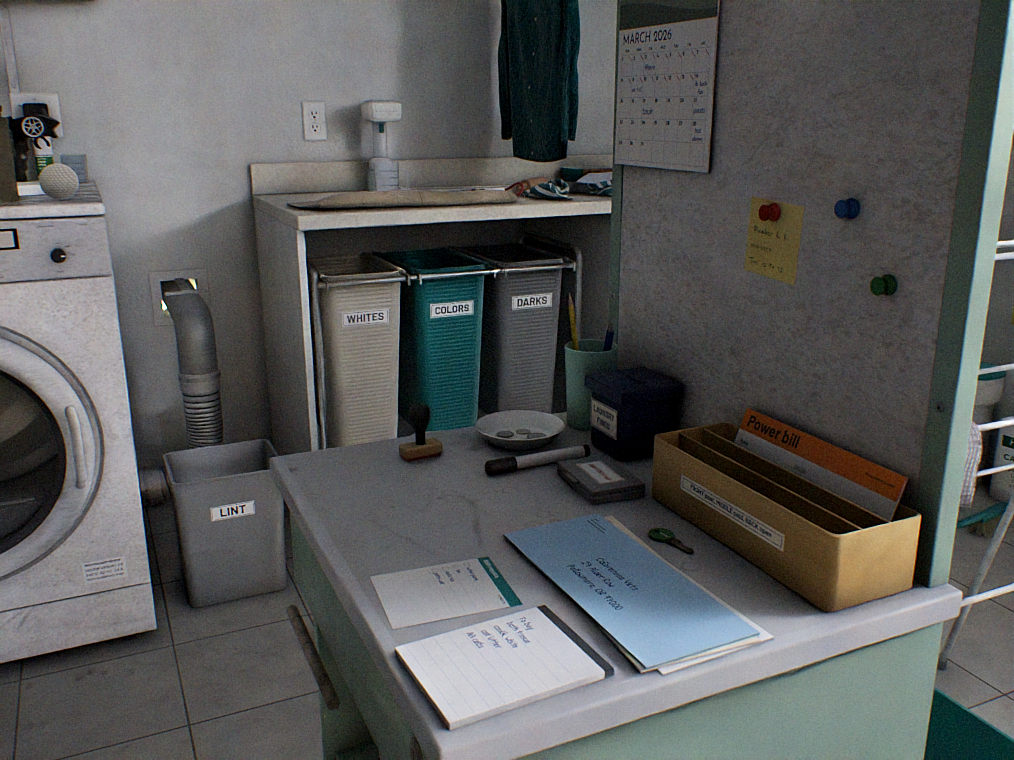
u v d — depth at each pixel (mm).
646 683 654
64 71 2440
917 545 786
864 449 829
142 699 1862
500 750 605
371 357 2523
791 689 737
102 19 2447
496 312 2672
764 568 806
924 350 756
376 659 710
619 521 910
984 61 675
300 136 2741
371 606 755
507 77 2840
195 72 2576
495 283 2643
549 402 2821
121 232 2599
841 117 807
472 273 2538
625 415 1043
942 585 787
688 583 779
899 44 742
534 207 2443
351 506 946
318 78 2721
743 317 962
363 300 2464
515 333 2694
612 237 1180
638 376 1090
